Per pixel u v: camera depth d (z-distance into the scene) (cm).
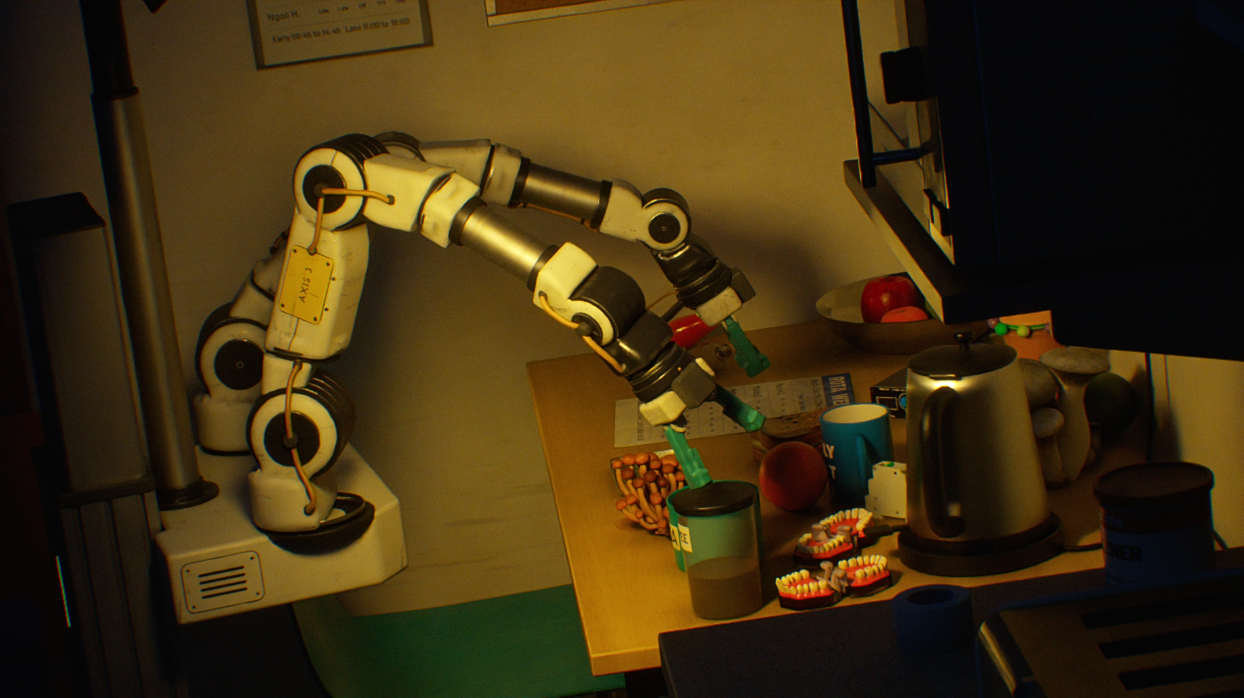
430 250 476.3
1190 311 261.9
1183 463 308.3
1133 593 254.9
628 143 475.0
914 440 373.5
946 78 256.5
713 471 419.3
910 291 466.8
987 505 370.7
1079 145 258.4
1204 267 260.3
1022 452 371.9
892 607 305.8
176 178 471.2
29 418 460.9
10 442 461.2
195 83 468.3
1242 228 260.9
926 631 303.3
